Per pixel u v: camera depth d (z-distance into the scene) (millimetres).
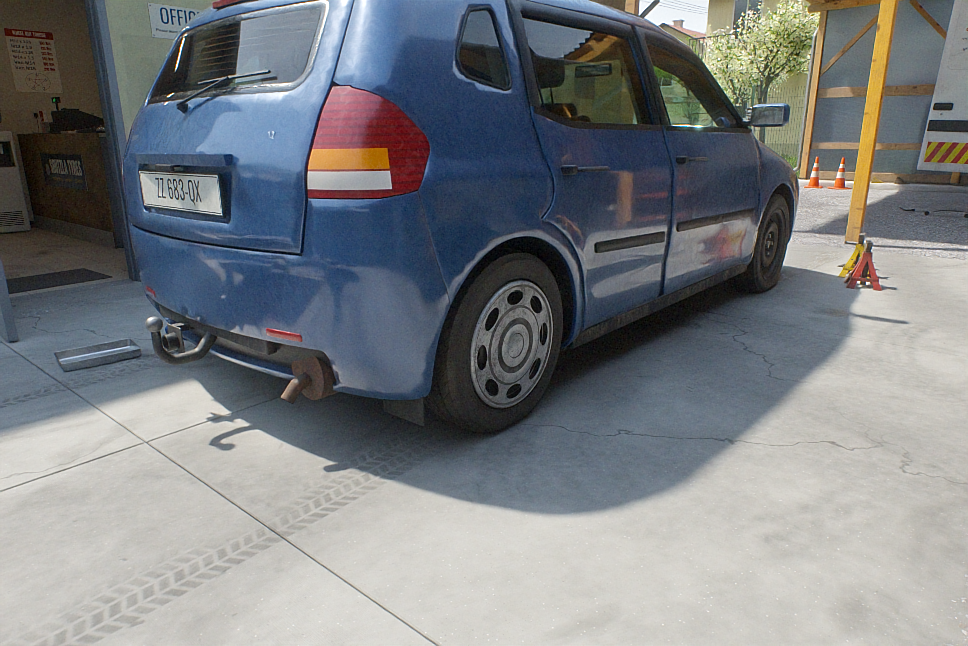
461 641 1229
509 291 1970
